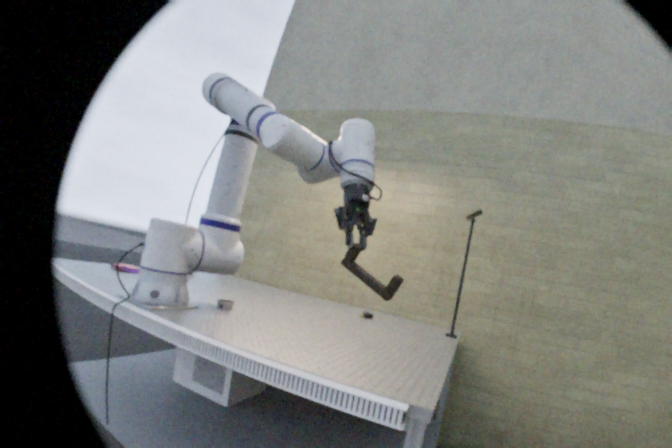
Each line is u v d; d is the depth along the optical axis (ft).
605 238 5.670
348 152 2.628
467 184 6.545
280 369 2.217
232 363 2.338
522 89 6.412
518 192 6.230
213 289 5.020
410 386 2.394
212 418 4.241
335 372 2.371
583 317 5.645
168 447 3.284
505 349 5.989
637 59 5.734
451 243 6.510
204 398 4.752
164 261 3.038
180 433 3.647
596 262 5.677
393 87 7.299
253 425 4.364
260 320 3.577
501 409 5.883
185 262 3.250
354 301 6.995
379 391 2.165
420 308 6.551
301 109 8.013
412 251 6.733
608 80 5.898
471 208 6.468
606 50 5.951
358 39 7.767
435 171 6.776
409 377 2.613
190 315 3.044
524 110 6.357
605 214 5.710
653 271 5.353
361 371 2.522
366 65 7.593
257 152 8.280
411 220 6.814
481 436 5.927
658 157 5.493
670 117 5.461
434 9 7.235
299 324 3.818
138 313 2.685
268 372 2.245
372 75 7.507
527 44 6.473
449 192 6.638
